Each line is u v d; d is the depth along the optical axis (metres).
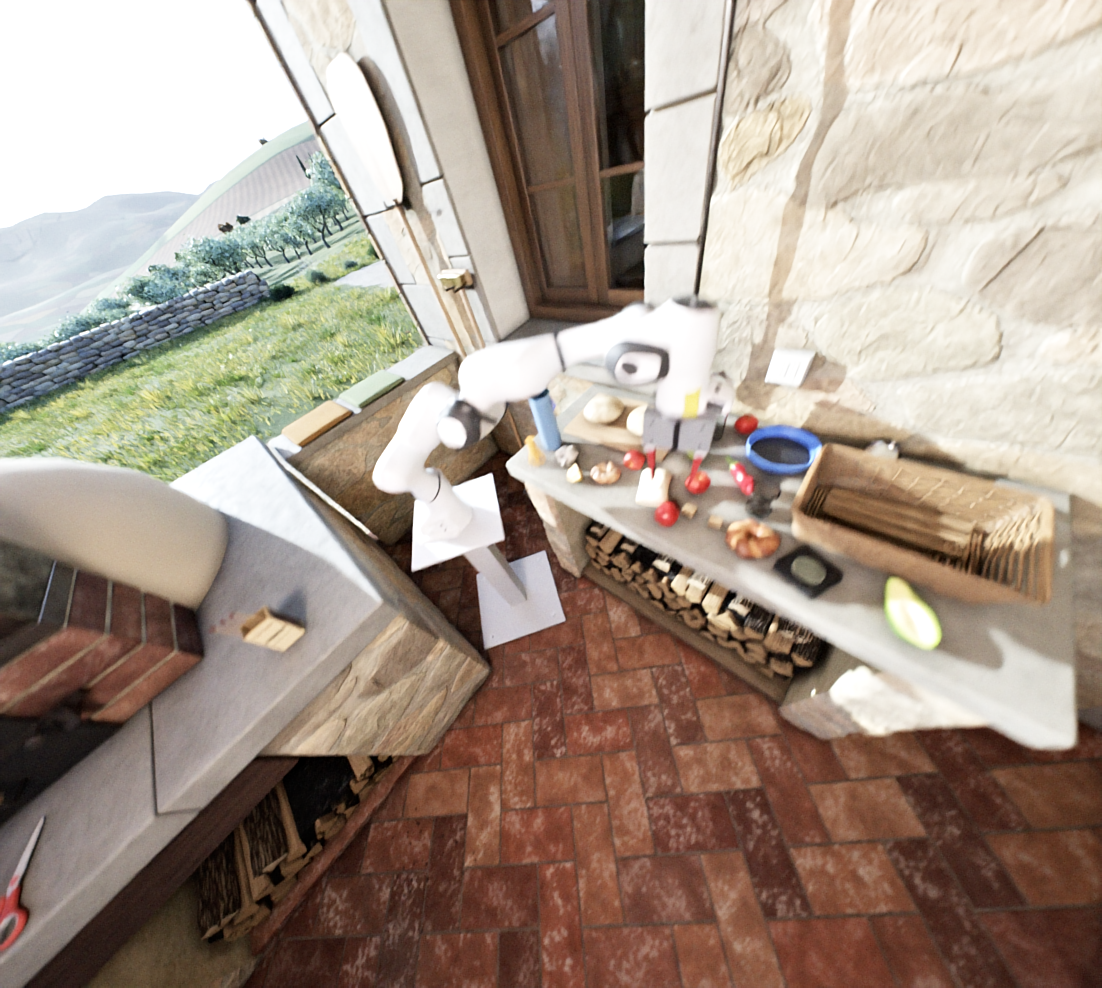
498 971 0.983
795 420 0.966
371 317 6.262
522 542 2.018
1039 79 0.442
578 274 1.494
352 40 1.042
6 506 0.754
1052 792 0.971
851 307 0.717
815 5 0.509
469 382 0.650
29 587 0.631
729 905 0.967
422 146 1.143
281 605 0.874
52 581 0.672
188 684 0.777
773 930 0.923
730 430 1.036
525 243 1.480
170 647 0.761
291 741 0.842
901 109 0.519
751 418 0.975
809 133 0.597
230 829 0.800
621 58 1.808
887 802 1.028
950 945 0.850
